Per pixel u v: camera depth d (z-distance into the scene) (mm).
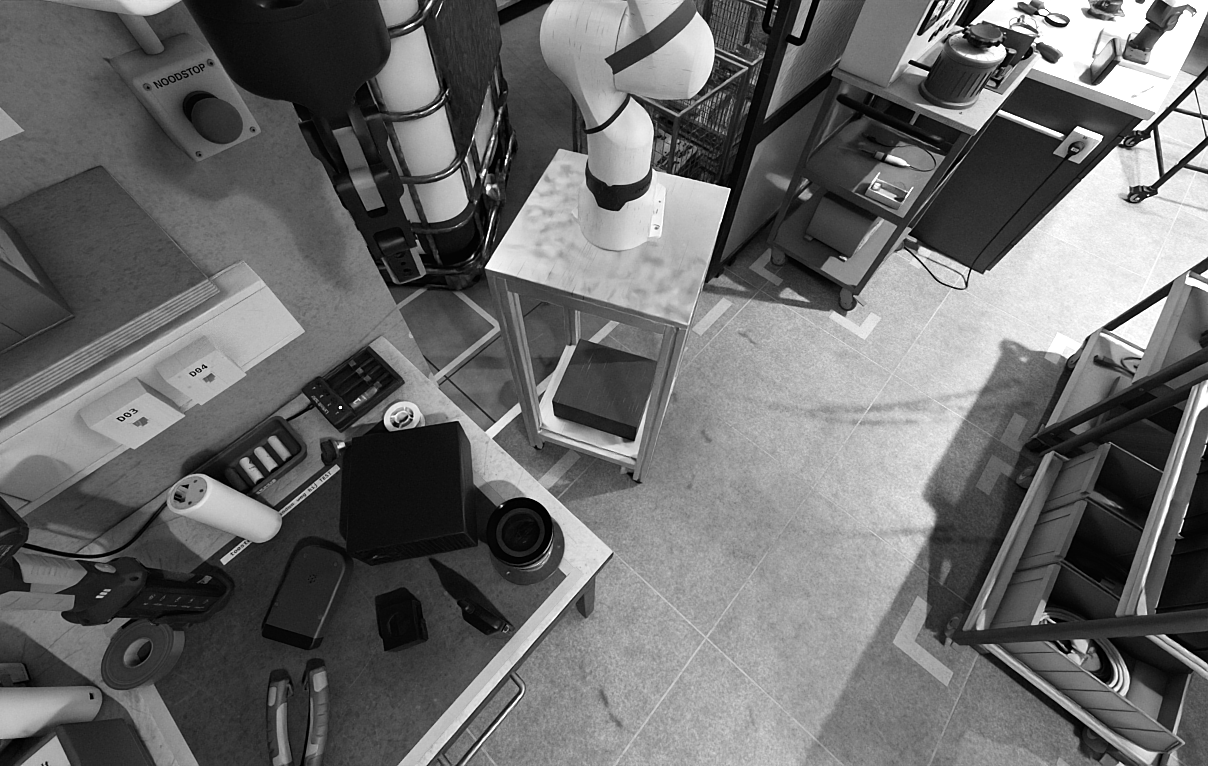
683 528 1566
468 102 1628
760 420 1761
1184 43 1711
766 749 1279
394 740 591
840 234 1923
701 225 1009
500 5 3033
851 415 1776
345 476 756
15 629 645
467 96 1614
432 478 666
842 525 1576
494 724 662
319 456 771
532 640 647
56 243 421
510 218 2256
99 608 491
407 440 694
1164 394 1245
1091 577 1312
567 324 1637
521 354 1179
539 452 1688
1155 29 1584
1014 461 1694
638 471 1546
